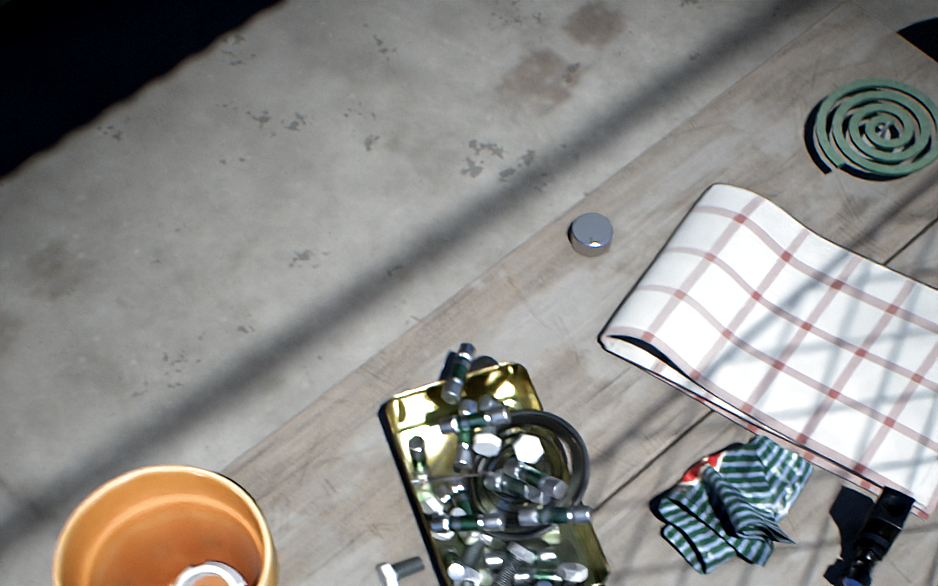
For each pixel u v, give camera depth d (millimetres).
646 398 1058
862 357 1064
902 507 958
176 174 2071
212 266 2003
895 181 1149
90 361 1933
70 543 865
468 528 939
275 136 2105
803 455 1036
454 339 1076
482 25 2206
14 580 1794
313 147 2097
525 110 2135
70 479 1856
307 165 2083
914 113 1149
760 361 1059
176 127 2108
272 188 2064
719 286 1069
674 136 1164
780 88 1188
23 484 1852
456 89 2150
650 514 1017
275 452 1032
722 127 1169
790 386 1049
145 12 2203
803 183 1146
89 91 2134
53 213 2037
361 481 1023
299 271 2003
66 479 1856
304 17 2205
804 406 1042
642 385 1062
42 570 1800
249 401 1911
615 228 1124
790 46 1208
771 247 1097
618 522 1014
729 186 1120
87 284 1986
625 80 2164
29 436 1882
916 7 2240
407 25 2203
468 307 1089
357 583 990
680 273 1067
